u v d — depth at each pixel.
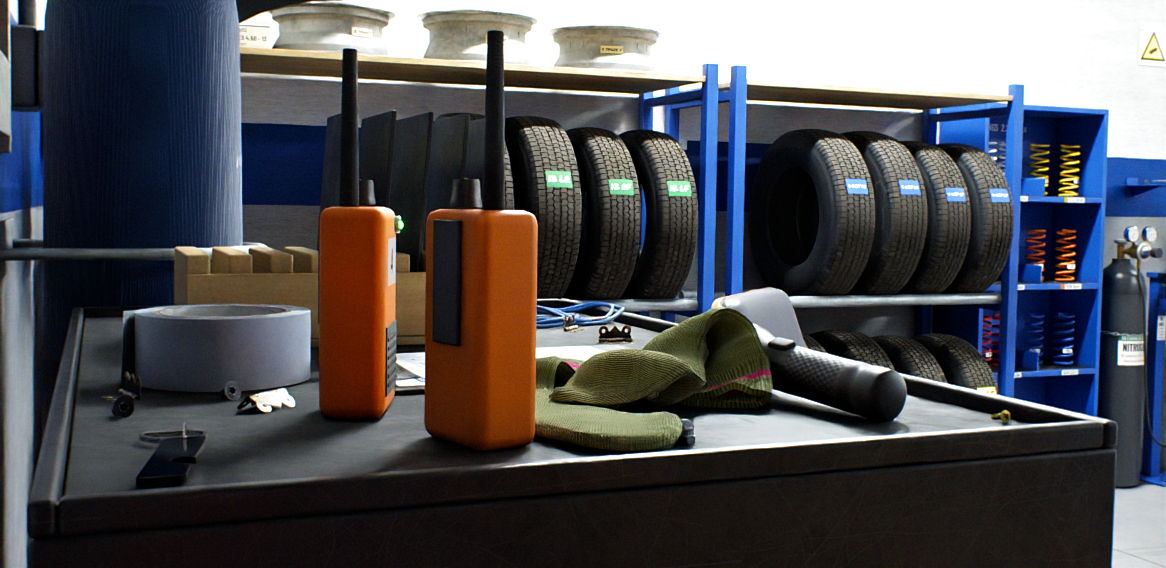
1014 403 0.681
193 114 1.257
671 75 3.581
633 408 0.695
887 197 3.828
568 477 0.502
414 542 0.478
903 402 0.666
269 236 3.641
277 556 0.457
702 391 0.706
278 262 0.935
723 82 4.216
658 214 3.512
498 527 0.491
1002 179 4.031
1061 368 4.587
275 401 0.673
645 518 0.518
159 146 1.236
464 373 0.566
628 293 3.699
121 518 0.435
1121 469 4.760
